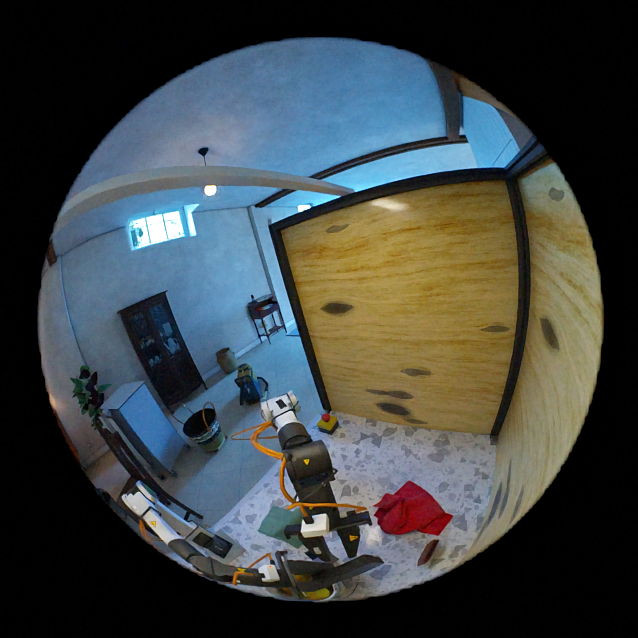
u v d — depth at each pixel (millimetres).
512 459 323
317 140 1864
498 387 528
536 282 323
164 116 644
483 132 892
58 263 1012
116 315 2026
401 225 528
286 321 4674
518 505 140
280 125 1399
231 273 3652
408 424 794
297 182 350
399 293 613
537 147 81
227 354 3167
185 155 1316
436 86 745
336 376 903
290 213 4962
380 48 339
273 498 606
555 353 225
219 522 495
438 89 787
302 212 639
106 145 410
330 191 473
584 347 114
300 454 288
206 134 1150
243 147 1610
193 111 775
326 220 640
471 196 394
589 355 93
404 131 1781
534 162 141
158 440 1391
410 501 464
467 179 361
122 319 2011
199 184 223
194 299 3066
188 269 2962
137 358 2268
